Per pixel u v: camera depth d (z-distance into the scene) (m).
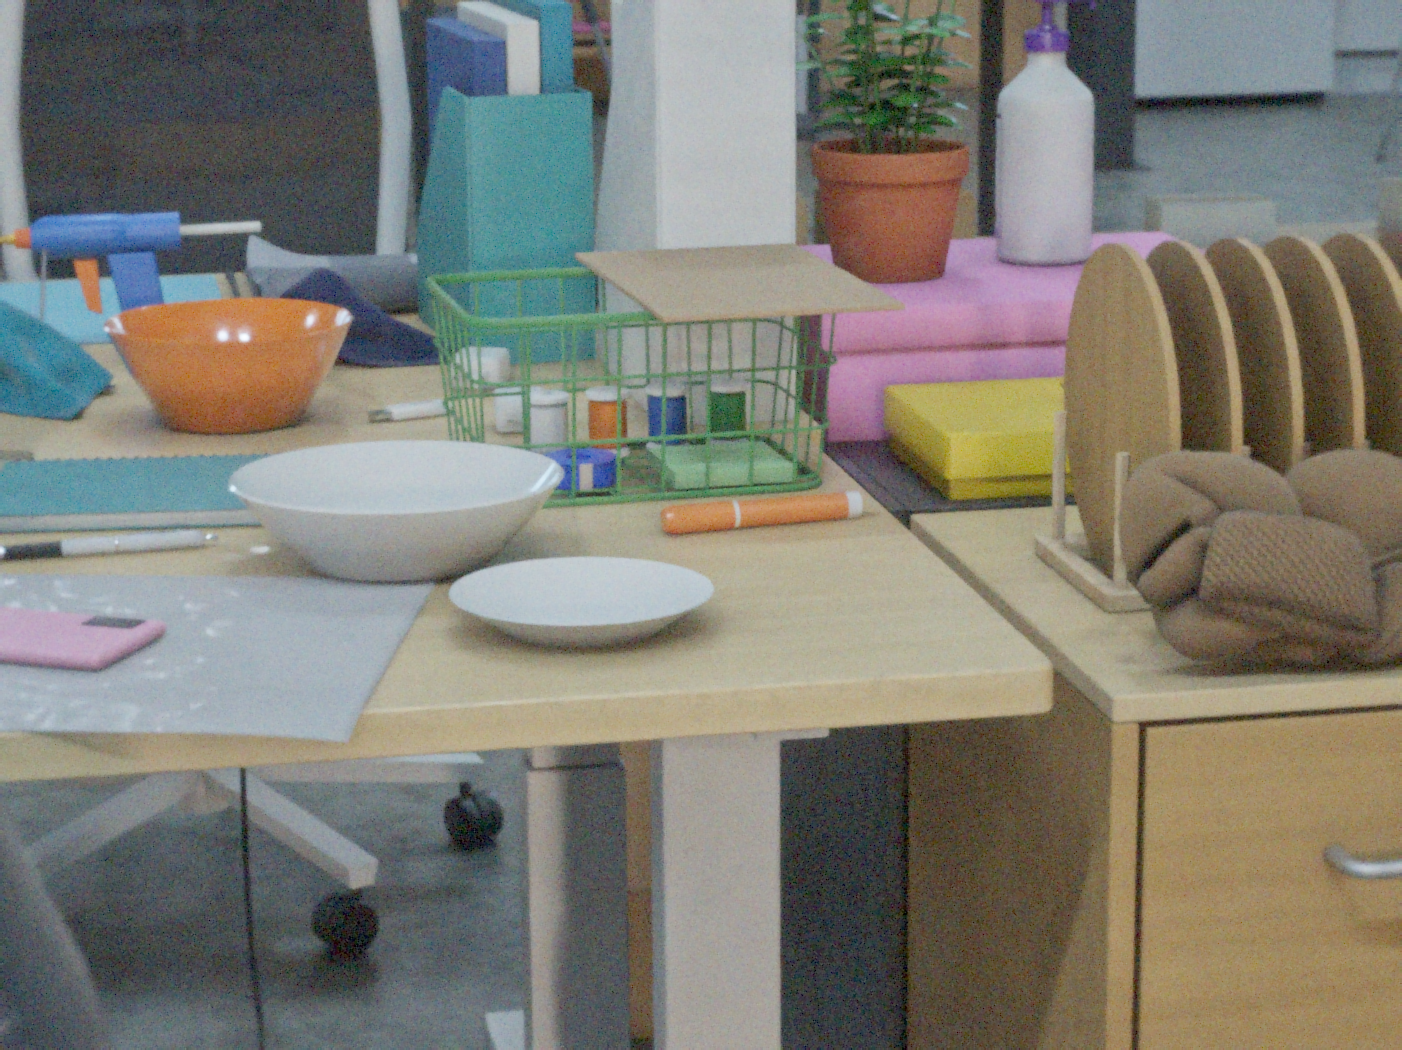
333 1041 3.107
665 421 2.031
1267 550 1.731
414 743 1.626
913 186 2.393
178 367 2.207
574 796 2.646
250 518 1.989
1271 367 1.891
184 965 3.301
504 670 1.684
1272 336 1.887
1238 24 10.329
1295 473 1.809
